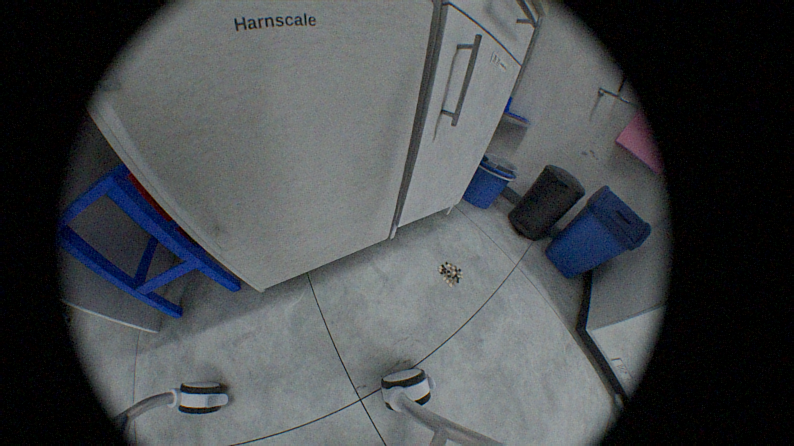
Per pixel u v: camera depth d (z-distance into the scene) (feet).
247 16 0.200
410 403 0.588
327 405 0.895
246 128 0.479
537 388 0.806
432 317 1.369
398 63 0.522
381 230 1.577
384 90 0.611
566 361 0.881
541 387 0.801
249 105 0.424
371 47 0.434
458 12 0.349
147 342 0.849
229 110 0.397
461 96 0.662
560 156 1.556
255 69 0.343
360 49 0.429
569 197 1.300
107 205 0.633
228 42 0.234
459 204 2.520
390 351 1.184
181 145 0.368
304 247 1.202
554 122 1.410
